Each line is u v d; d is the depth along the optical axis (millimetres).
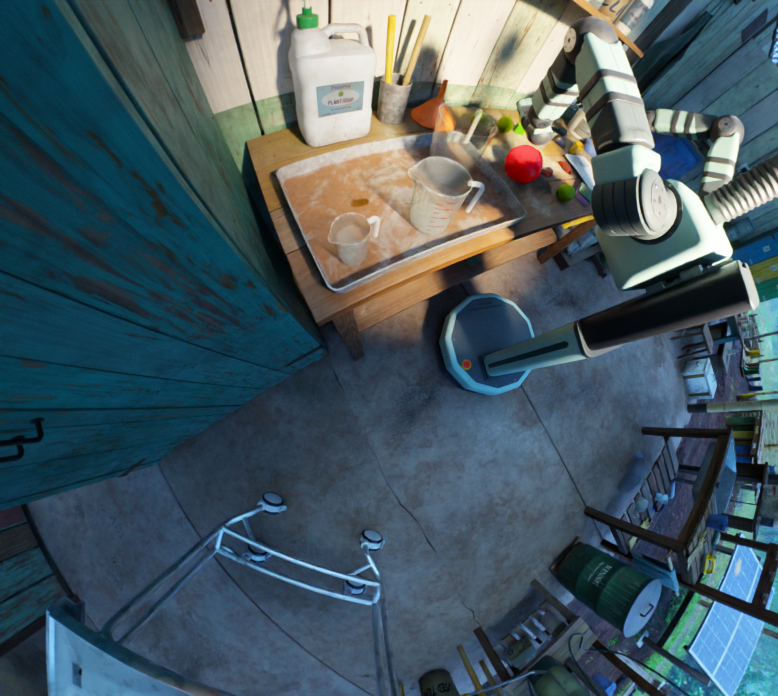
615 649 1383
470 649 1020
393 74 447
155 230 135
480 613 1107
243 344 468
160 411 388
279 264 664
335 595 695
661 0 306
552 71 290
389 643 479
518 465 1383
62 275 75
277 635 697
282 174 403
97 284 113
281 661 646
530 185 693
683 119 364
